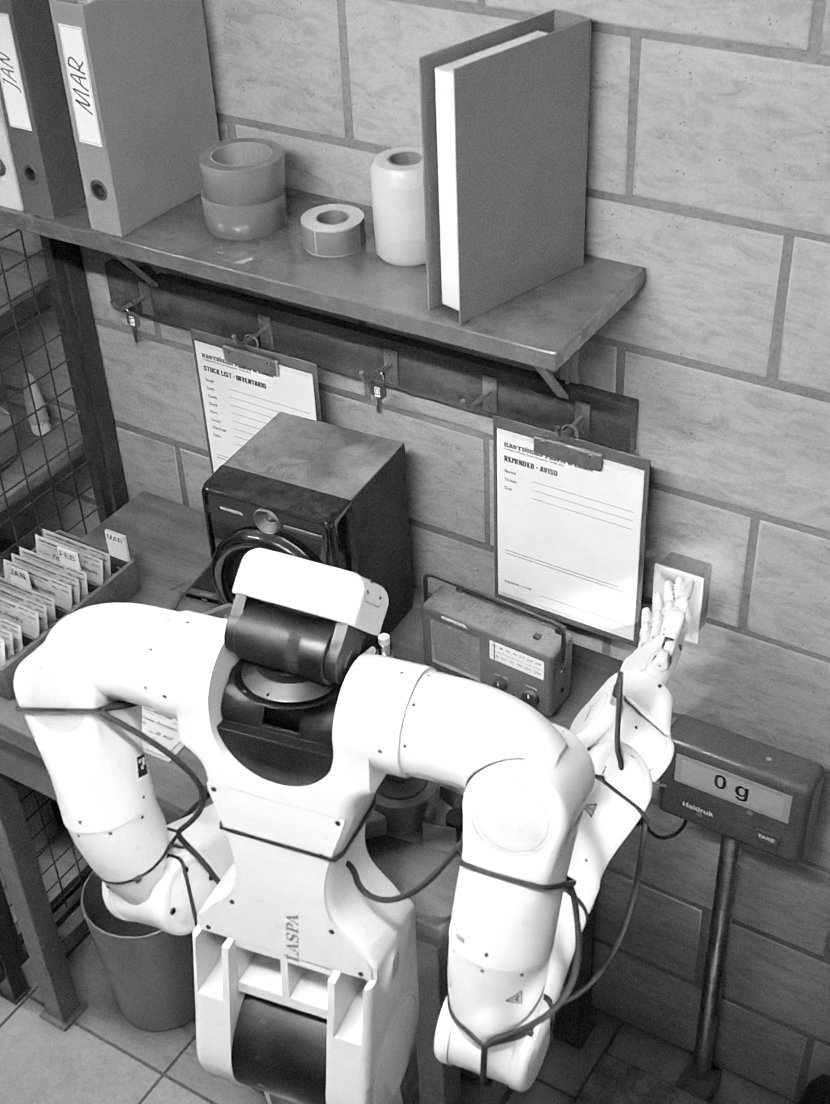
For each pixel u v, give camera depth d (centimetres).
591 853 149.5
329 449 210.6
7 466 248.8
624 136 172.1
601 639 219.2
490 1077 136.8
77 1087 264.0
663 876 240.8
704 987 238.4
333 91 191.2
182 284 223.2
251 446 212.1
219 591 213.5
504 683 209.6
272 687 131.6
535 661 203.6
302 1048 151.1
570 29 161.4
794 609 196.4
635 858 242.1
